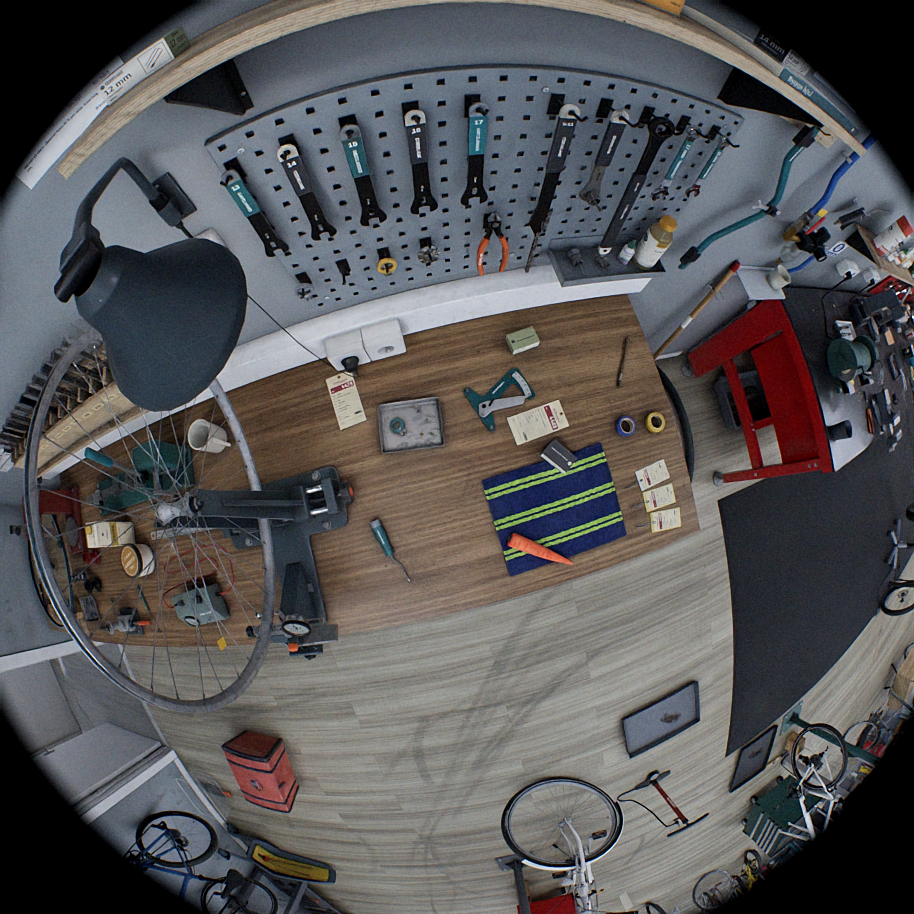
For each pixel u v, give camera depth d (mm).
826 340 1001
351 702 1693
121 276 114
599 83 294
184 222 385
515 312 995
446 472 942
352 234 554
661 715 1664
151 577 897
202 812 1339
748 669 1679
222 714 1652
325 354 888
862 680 1552
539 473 937
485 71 279
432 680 1715
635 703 1685
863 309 923
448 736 1670
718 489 1834
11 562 813
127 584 890
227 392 968
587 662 1724
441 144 420
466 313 879
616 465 945
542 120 376
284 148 308
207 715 1645
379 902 1353
